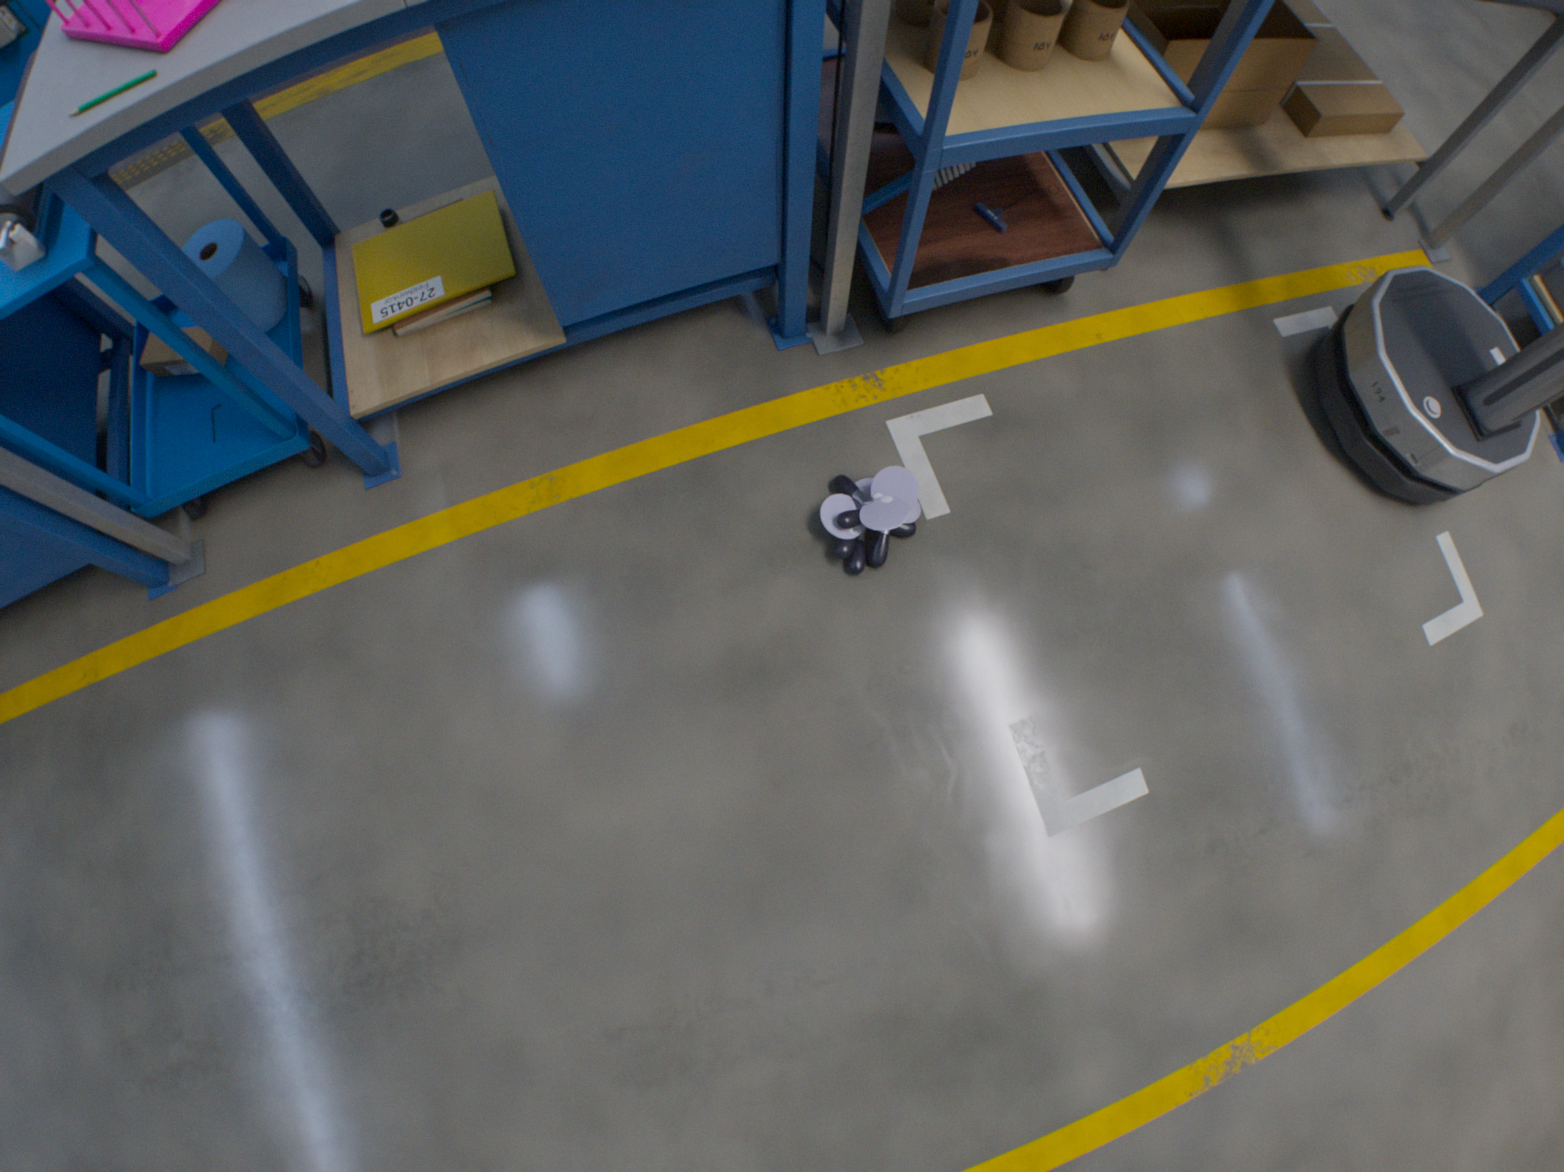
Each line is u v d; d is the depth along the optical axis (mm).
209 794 1294
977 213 1413
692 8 773
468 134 1693
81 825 1261
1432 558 1486
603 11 738
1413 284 1363
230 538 1422
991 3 1037
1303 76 1453
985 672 1398
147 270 767
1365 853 1324
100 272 764
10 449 1022
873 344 1556
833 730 1366
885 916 1290
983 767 1356
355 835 1291
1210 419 1544
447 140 1689
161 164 1686
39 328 1133
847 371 1539
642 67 834
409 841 1293
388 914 1259
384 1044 1200
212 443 1321
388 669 1368
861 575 1436
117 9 524
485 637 1389
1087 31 1001
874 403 1523
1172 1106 1205
